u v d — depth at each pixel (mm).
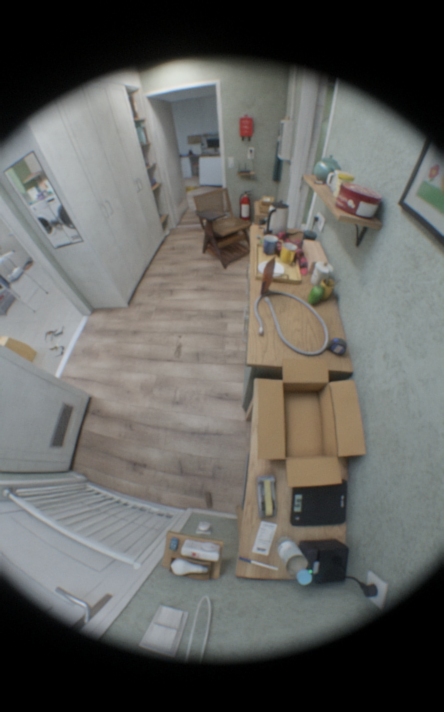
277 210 955
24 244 1180
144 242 2246
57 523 564
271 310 816
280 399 623
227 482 1263
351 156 509
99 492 1182
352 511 491
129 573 477
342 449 522
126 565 521
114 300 2068
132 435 1470
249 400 1200
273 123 1463
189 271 2386
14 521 492
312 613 265
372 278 543
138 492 1251
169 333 1926
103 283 1820
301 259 996
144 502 1210
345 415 566
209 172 4002
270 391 629
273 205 951
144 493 1247
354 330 676
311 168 1386
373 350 549
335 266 828
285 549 417
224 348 1795
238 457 1345
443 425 257
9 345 1600
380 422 473
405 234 358
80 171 996
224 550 653
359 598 278
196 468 1326
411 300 373
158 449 1408
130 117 1212
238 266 2364
